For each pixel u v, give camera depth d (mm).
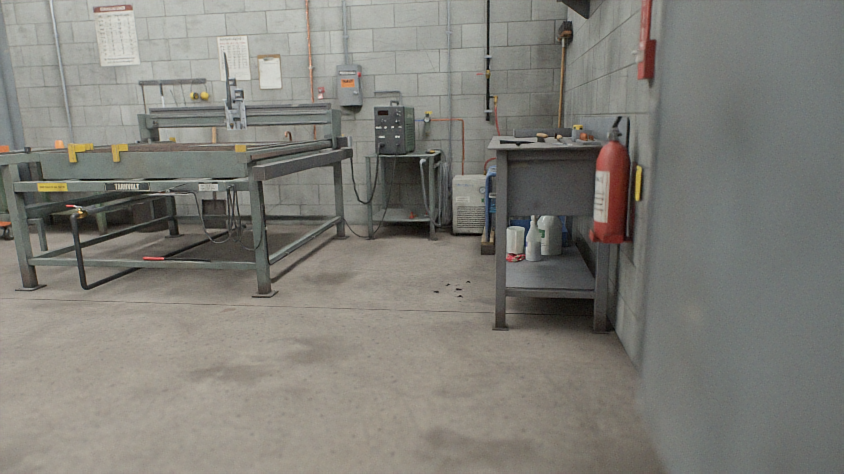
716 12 691
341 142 4505
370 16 4986
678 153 835
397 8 4936
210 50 5274
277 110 4536
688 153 790
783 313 519
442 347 2484
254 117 4573
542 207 2576
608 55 2862
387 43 5015
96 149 3807
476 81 4970
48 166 3465
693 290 764
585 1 3516
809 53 479
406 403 2002
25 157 3458
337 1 5001
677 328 832
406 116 4656
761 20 570
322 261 4055
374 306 3051
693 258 765
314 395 2076
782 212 523
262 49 5197
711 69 706
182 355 2464
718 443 671
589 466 1619
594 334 2590
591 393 2043
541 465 1629
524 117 4975
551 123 4951
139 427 1885
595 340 2521
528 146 2505
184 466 1664
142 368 2341
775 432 532
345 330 2712
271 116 4549
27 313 3070
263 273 3244
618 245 2570
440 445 1740
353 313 2948
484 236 4305
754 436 576
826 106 453
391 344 2530
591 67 3415
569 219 3868
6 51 5576
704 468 717
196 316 2959
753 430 579
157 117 4688
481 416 1903
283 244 4648
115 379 2246
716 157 686
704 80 730
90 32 5415
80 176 3447
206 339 2640
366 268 3835
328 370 2282
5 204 5272
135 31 5340
